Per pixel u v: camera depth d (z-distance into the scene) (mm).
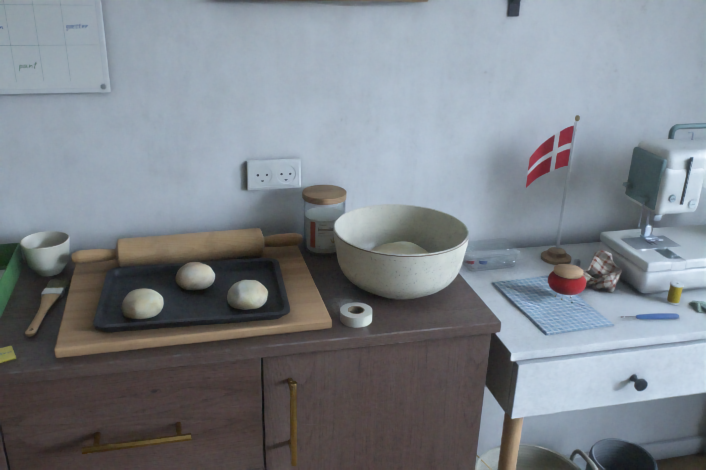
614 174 1674
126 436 1146
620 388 1318
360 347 1184
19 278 1326
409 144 1521
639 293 1464
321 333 1167
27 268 1367
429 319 1219
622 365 1297
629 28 1535
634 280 1461
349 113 1463
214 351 1109
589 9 1497
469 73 1490
